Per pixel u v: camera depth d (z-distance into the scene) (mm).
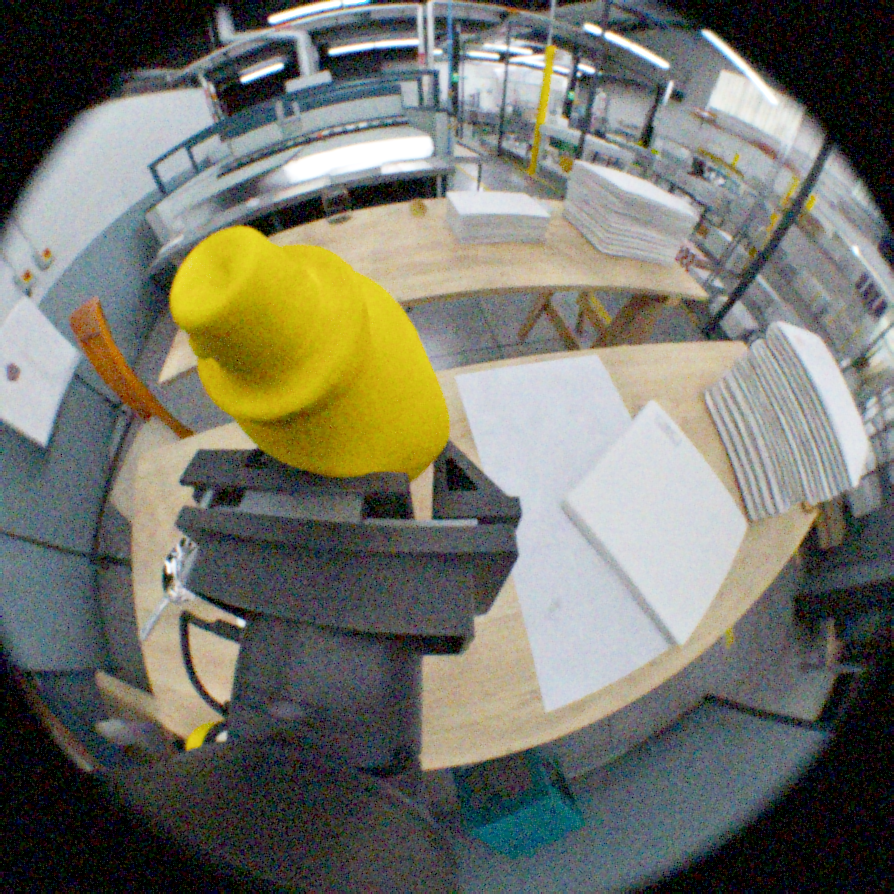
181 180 1544
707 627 279
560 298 1648
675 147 3910
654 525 332
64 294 579
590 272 603
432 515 97
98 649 552
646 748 569
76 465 852
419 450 86
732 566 315
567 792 431
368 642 56
